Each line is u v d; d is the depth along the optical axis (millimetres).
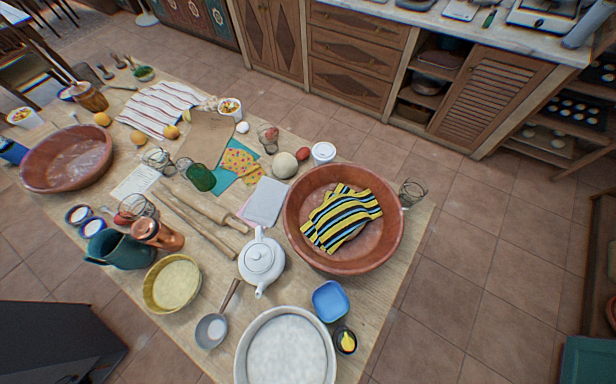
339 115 2223
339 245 735
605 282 1340
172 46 2946
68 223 820
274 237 797
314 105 2306
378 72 1791
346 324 662
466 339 1322
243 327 670
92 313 1424
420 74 1875
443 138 1905
